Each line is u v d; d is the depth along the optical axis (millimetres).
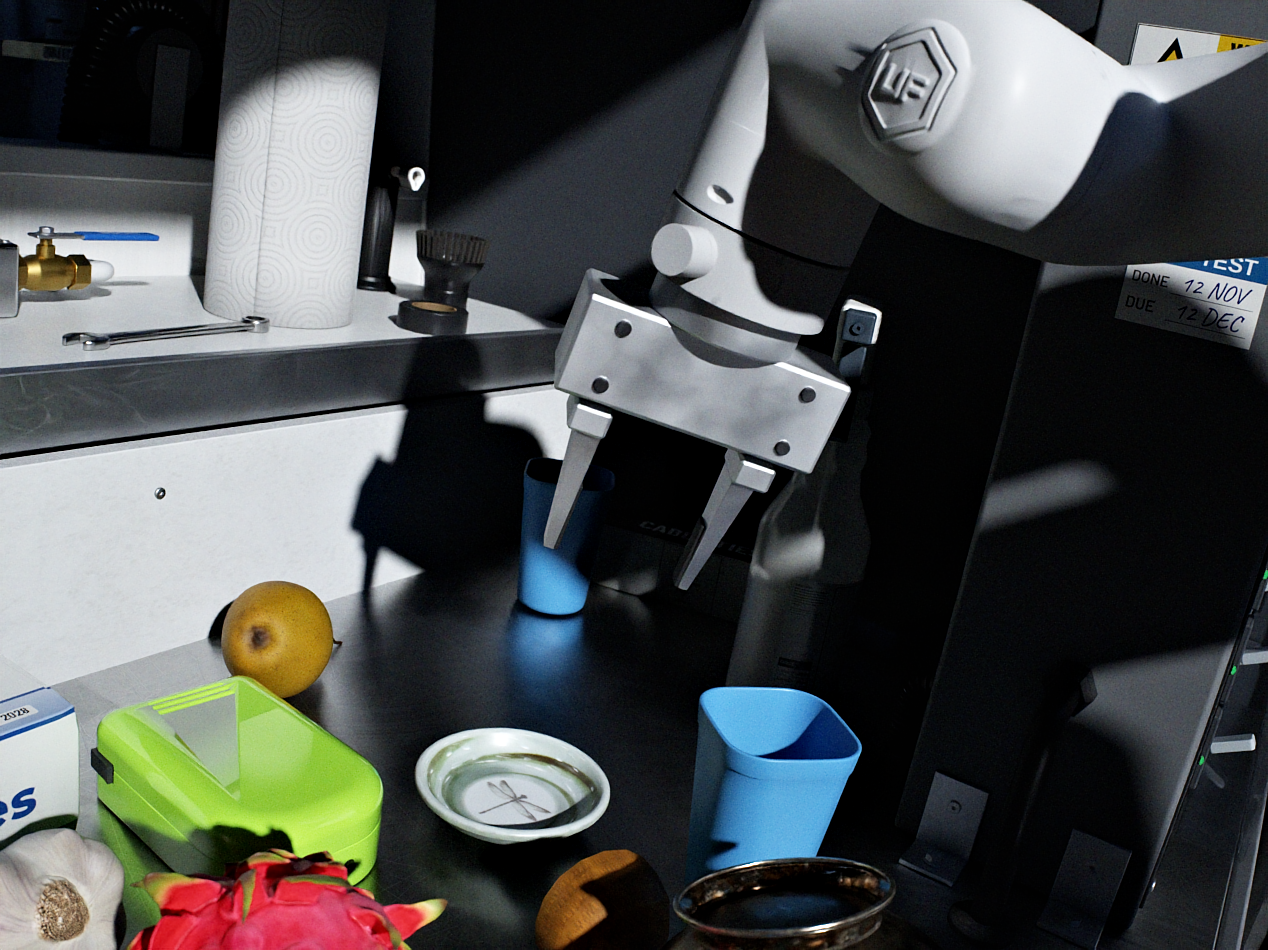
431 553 839
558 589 786
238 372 662
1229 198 363
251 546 688
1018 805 498
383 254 1107
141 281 960
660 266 403
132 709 504
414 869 500
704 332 421
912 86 320
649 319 428
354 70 831
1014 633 545
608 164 1104
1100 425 509
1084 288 504
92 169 903
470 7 1151
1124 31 478
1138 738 517
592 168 1116
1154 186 370
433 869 502
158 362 613
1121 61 481
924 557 1013
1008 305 915
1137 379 497
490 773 571
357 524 763
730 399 444
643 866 446
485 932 467
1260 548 477
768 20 384
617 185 1104
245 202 834
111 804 495
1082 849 536
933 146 318
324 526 737
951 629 563
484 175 1197
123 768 482
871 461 1023
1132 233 383
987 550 547
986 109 307
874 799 624
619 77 1071
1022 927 527
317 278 864
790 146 386
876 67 332
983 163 313
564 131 1124
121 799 487
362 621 737
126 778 481
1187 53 465
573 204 1140
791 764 451
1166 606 503
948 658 566
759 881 403
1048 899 547
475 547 883
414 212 1252
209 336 793
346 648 696
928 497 1000
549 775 576
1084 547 520
